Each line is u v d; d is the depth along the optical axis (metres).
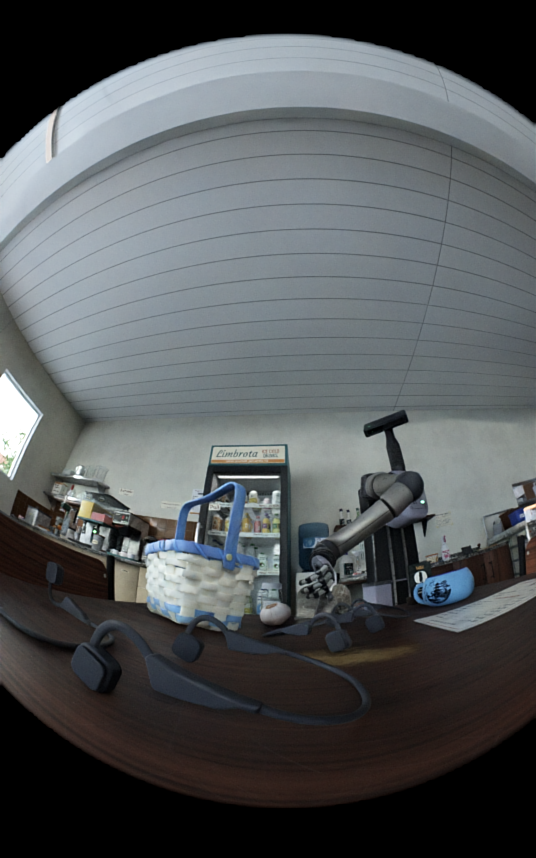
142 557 1.910
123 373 2.567
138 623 0.204
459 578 0.320
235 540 0.325
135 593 1.367
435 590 0.333
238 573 0.309
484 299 1.746
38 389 2.284
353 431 2.933
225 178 1.144
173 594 0.247
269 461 2.017
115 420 3.281
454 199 1.092
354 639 0.217
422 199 1.170
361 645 0.185
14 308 1.549
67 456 2.852
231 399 2.954
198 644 0.130
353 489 2.486
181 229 1.429
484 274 1.546
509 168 0.554
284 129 0.844
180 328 2.163
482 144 0.475
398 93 0.360
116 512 1.961
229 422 3.123
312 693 0.084
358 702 0.066
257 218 1.417
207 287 1.857
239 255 1.652
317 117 0.743
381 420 1.140
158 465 2.777
